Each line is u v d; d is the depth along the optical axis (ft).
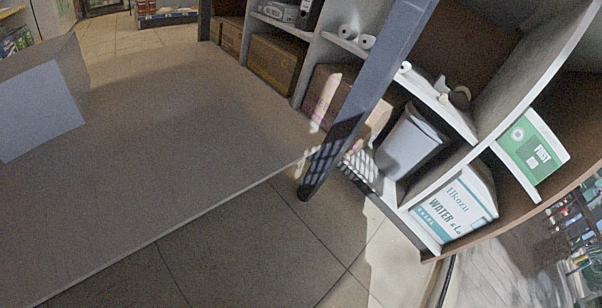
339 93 1.971
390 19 0.713
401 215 1.859
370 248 1.843
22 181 0.487
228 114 1.436
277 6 1.995
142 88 1.361
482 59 1.755
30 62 0.431
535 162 0.782
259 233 1.655
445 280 1.593
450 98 1.591
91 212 0.653
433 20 2.014
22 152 0.553
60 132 0.787
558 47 0.407
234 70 1.945
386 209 2.141
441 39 2.074
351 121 1.156
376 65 0.884
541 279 2.065
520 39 1.207
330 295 1.432
